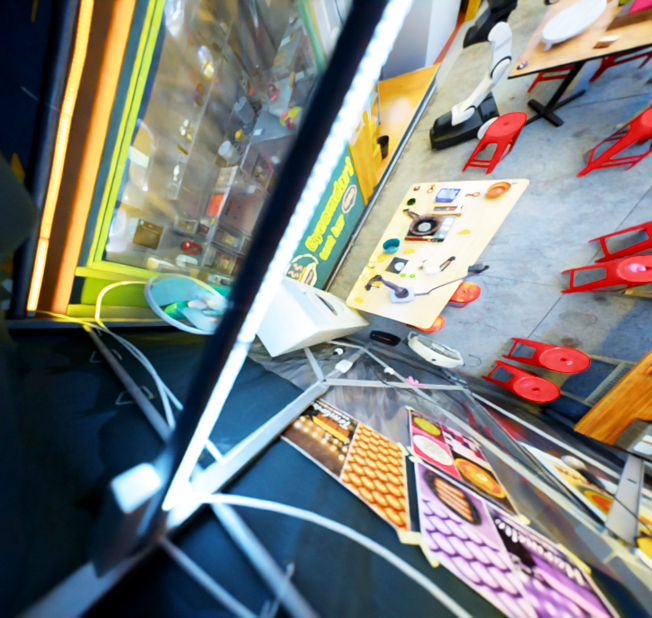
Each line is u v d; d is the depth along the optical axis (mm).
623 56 1669
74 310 785
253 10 2189
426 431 828
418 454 662
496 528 475
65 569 244
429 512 463
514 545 445
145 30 600
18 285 616
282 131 1788
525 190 1928
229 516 312
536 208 1882
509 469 1295
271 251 153
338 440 614
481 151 2121
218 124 2883
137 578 257
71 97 531
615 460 1571
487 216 1497
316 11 930
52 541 262
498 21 1373
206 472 350
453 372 2109
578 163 1763
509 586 363
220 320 163
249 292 158
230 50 2406
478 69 2177
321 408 767
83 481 338
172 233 3126
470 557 391
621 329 1593
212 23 2340
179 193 2932
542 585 379
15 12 451
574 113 1793
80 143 601
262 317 979
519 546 446
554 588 380
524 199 1928
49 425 409
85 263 754
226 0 2173
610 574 1430
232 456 392
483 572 372
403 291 1448
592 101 1742
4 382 296
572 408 1698
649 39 1159
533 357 1564
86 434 419
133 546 206
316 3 913
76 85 528
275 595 251
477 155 2137
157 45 1693
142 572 263
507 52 1543
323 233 2034
